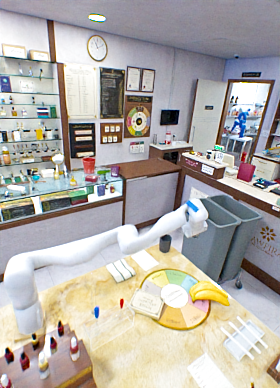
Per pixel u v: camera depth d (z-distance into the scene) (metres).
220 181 2.662
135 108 3.985
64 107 3.089
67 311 1.014
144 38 3.483
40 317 0.905
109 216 2.731
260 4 1.854
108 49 3.388
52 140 3.415
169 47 3.964
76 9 2.359
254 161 4.121
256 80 4.413
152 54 3.829
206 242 2.010
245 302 2.235
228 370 0.845
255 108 6.995
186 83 4.483
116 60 3.519
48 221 2.290
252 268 2.521
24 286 0.794
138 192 2.890
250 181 2.722
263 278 2.462
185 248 2.352
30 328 0.884
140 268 1.288
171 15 2.306
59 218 2.349
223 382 0.808
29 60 2.880
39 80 3.025
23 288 0.790
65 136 3.245
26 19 2.716
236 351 0.906
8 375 0.697
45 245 2.375
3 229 2.056
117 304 1.065
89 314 1.008
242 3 1.863
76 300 1.068
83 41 3.156
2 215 2.039
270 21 2.246
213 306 1.094
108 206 2.663
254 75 4.430
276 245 2.265
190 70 4.419
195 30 2.796
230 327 1.001
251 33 2.729
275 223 2.232
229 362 0.870
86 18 2.658
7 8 2.517
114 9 2.263
